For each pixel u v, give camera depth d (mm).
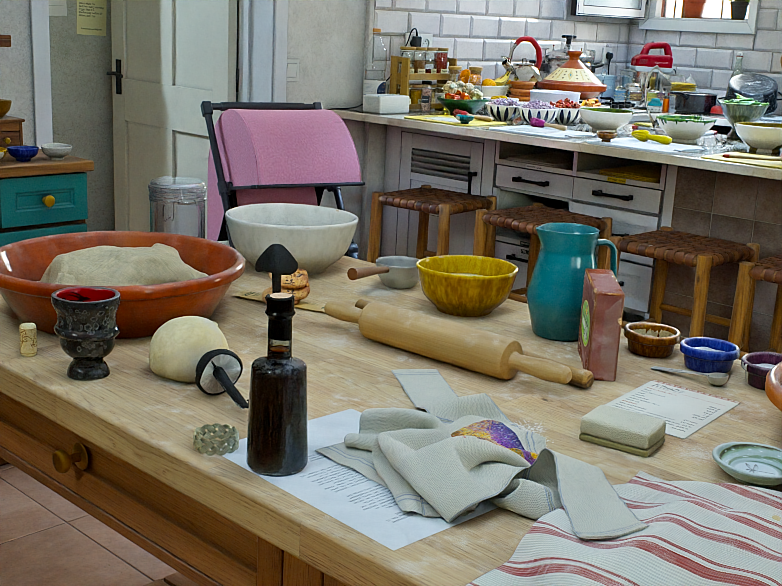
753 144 3405
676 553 901
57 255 1782
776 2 5101
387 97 4131
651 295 3760
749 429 1318
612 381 1473
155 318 1542
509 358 1437
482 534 1013
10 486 2976
